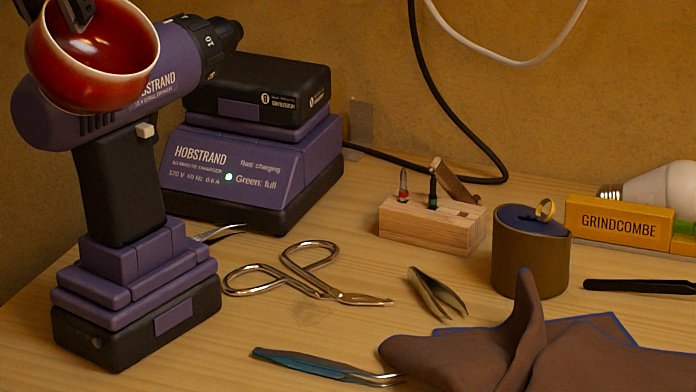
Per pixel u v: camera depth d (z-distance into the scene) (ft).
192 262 3.757
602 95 4.423
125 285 3.626
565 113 4.496
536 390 3.377
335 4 4.646
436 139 4.714
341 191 4.497
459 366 3.332
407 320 3.857
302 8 4.699
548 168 4.601
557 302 3.930
